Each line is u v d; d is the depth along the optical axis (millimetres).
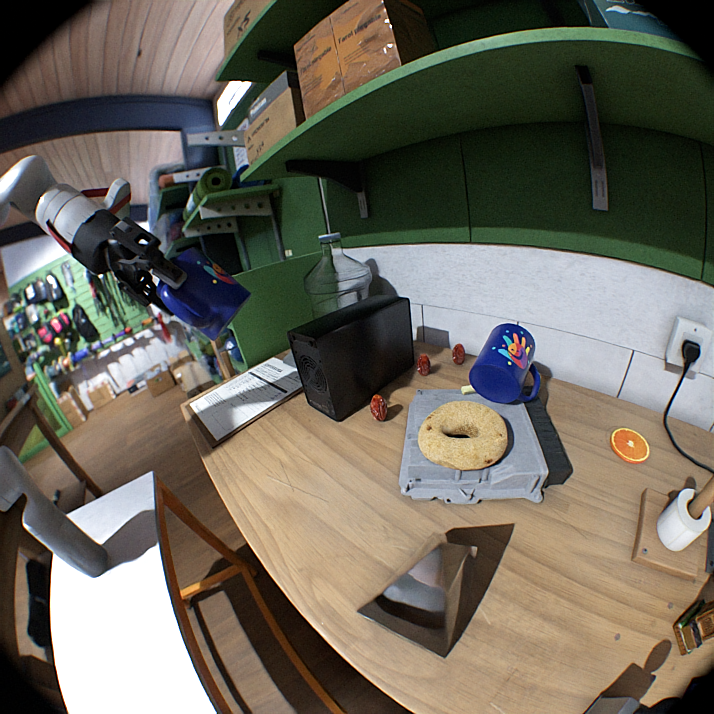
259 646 602
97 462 1570
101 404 2502
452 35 219
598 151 192
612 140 189
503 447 275
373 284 754
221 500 1276
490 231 442
